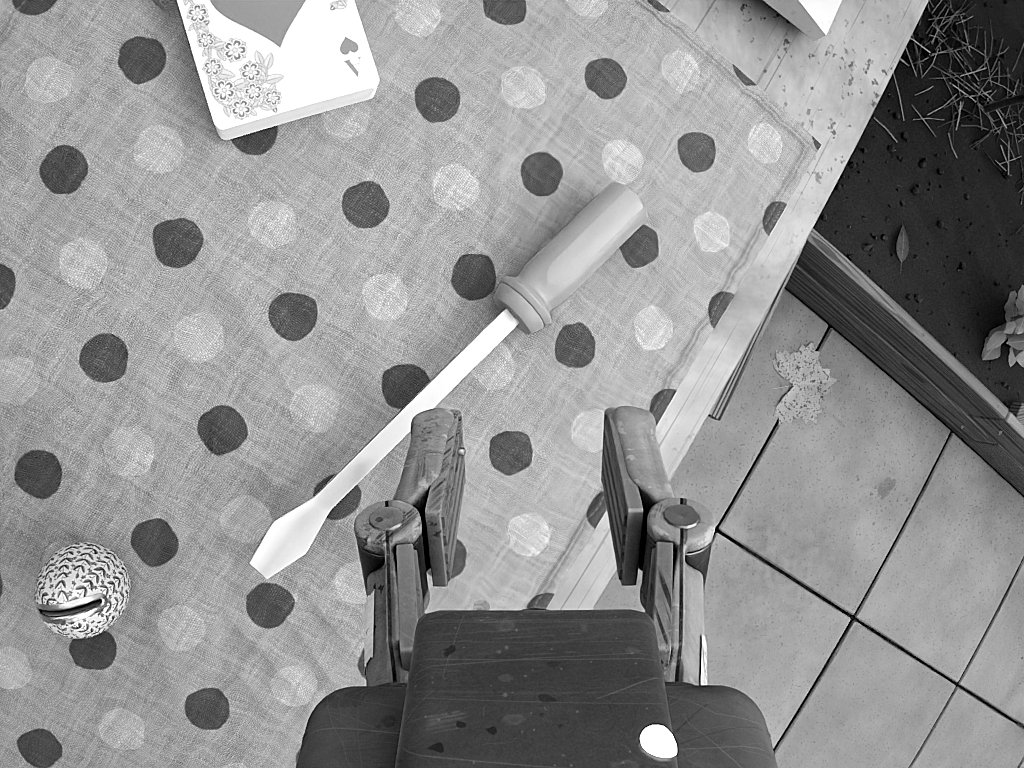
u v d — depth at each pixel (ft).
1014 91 4.085
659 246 1.086
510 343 1.041
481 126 1.011
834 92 1.151
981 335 4.138
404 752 0.270
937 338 4.046
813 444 4.473
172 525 0.946
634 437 0.636
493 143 1.016
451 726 0.278
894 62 1.179
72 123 0.882
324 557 0.998
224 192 0.936
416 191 0.997
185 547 0.952
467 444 1.036
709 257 1.107
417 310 1.006
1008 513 4.963
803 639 4.567
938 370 4.097
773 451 4.404
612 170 1.060
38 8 0.858
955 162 4.017
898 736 4.853
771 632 4.500
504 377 1.042
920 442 4.692
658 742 0.267
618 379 1.085
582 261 0.974
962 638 4.938
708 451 4.293
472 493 1.042
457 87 1.000
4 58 0.853
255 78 0.882
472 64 1.003
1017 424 4.140
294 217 0.961
